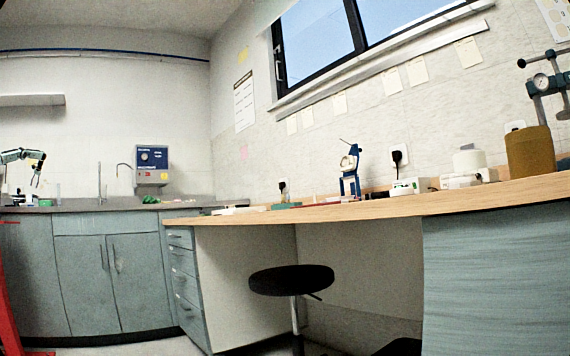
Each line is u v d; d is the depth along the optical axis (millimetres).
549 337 220
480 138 845
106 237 1480
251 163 2062
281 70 1852
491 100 797
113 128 2118
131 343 1473
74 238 1354
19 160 1573
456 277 362
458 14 821
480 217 338
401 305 1062
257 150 1996
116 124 2137
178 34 2554
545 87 456
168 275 1672
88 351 1232
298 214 633
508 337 276
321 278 987
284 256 1556
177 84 2508
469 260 348
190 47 2621
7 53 1461
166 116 2417
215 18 2418
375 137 1225
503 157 776
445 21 876
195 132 2566
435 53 958
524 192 273
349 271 1300
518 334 263
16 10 1305
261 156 1956
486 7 735
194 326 1353
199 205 1855
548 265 246
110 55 2094
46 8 1505
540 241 260
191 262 1293
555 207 245
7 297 859
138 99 2272
